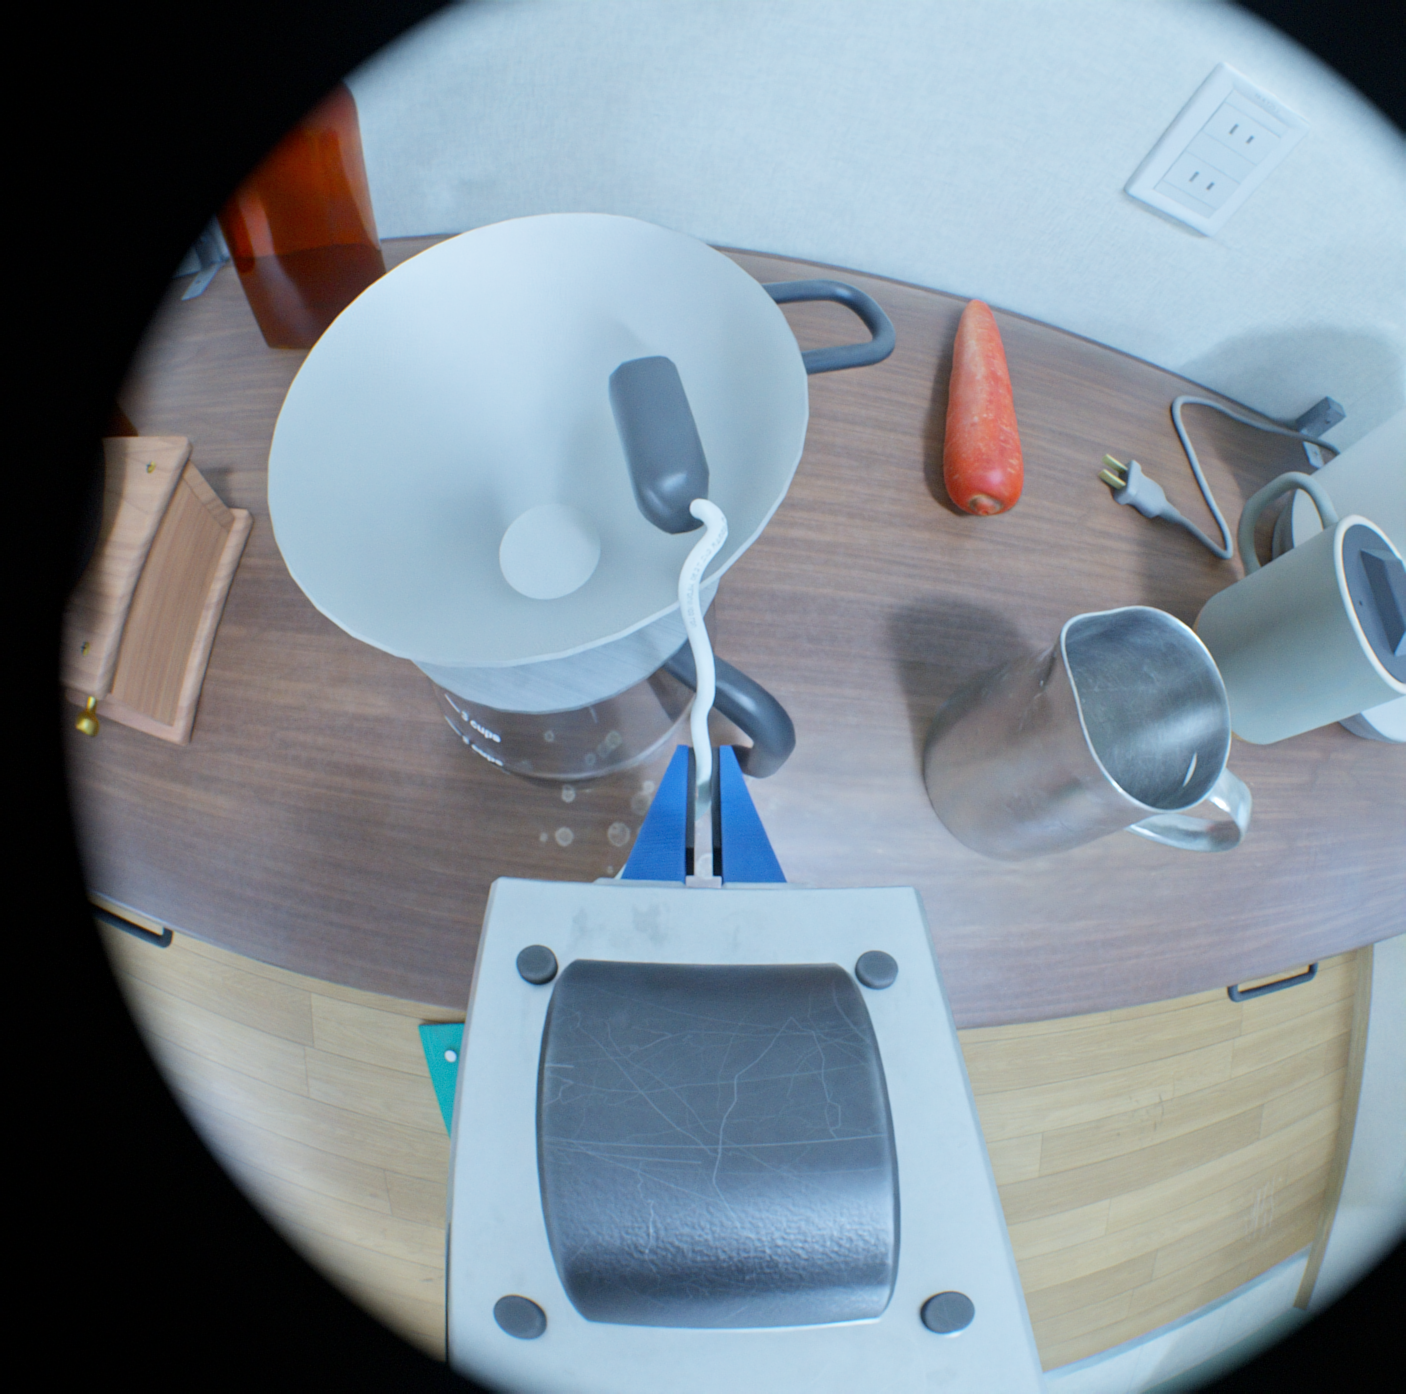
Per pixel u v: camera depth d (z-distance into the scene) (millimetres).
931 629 332
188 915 194
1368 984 1346
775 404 141
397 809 244
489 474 176
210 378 254
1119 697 295
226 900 205
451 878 244
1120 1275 1023
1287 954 343
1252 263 347
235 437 254
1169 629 240
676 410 126
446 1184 791
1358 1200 1082
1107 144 286
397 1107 811
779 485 131
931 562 342
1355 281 330
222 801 216
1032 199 336
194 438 245
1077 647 278
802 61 251
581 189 324
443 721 260
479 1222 54
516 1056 74
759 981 73
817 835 291
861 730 309
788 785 293
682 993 69
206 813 211
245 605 240
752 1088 58
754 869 136
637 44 229
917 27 227
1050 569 362
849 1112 57
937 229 368
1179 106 246
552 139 283
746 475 141
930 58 246
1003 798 259
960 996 287
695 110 279
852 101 277
